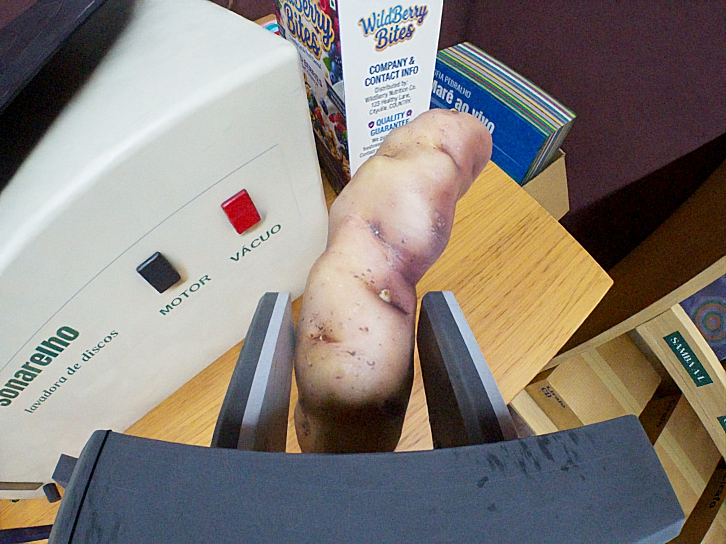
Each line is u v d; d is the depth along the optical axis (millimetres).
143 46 123
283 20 225
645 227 715
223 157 128
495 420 62
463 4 731
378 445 92
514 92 627
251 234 174
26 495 169
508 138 645
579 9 521
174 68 110
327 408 92
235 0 441
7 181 94
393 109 210
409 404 249
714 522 486
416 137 111
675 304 318
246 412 63
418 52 176
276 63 111
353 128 210
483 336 268
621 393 777
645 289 425
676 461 632
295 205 182
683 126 485
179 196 126
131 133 96
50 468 176
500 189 326
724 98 366
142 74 111
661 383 873
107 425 199
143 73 111
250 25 121
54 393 138
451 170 104
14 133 108
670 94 472
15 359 106
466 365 76
